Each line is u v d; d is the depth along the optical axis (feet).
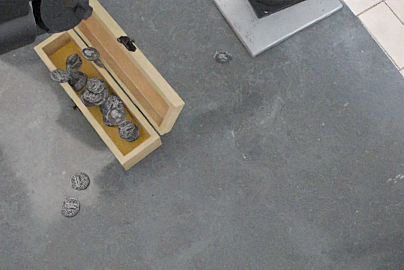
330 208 2.137
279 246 2.092
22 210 2.158
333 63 2.344
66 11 1.429
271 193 2.161
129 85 2.190
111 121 2.218
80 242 2.112
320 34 2.392
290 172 2.188
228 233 2.113
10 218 2.148
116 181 2.190
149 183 2.185
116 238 2.115
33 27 1.334
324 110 2.273
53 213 2.152
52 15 1.402
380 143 2.221
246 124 2.259
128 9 2.453
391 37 5.711
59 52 2.378
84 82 2.242
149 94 2.152
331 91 2.301
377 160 2.197
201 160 2.212
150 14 2.442
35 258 2.094
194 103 2.295
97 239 2.115
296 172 2.187
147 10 2.449
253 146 2.227
